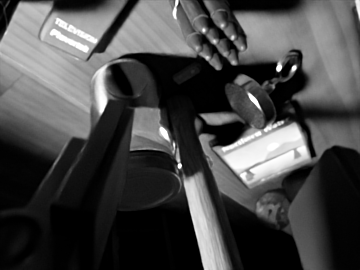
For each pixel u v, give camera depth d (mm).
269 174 556
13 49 285
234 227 2516
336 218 72
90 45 277
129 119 74
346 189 70
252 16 308
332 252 71
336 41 355
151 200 266
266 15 310
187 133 337
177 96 369
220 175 550
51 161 1381
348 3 317
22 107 1106
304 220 86
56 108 1142
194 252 2832
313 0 307
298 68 378
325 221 76
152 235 1886
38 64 303
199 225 268
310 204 85
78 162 56
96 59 312
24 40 280
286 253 3567
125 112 76
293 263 4047
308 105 441
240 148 469
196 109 401
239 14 303
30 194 1557
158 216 1956
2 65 958
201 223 267
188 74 343
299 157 528
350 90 433
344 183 72
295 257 3827
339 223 70
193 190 289
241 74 335
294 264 4034
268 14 310
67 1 242
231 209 2208
